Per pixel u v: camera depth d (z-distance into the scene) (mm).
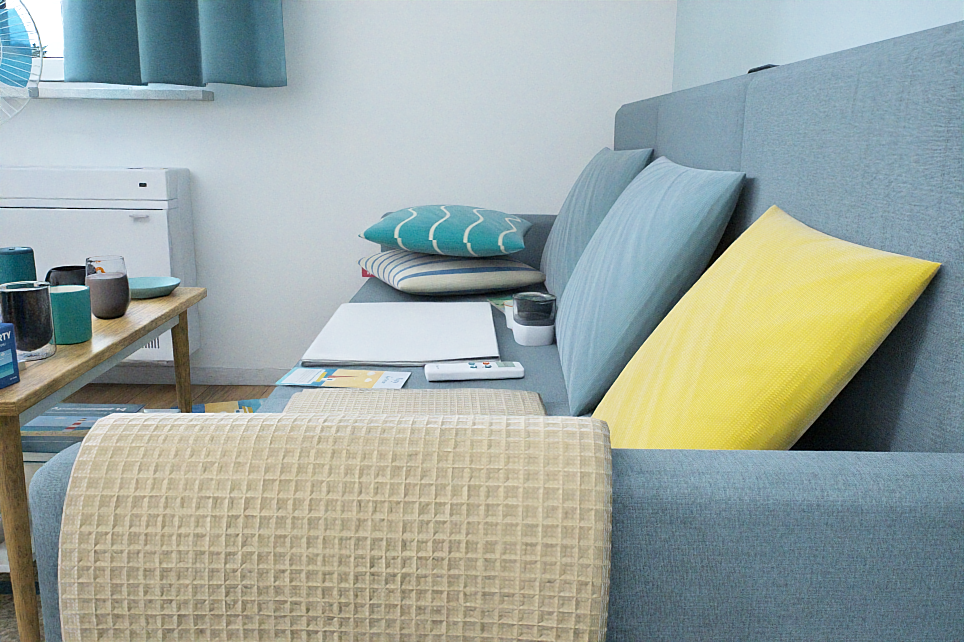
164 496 558
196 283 2645
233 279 2652
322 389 1270
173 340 1986
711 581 584
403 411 1168
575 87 2514
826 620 590
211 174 2580
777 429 713
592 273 1364
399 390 1264
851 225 823
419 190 2586
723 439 730
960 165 642
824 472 586
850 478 582
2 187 2394
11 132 2556
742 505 572
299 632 564
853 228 818
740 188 1121
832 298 712
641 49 2489
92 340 1499
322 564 555
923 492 575
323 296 2662
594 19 2471
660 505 572
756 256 878
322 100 2528
